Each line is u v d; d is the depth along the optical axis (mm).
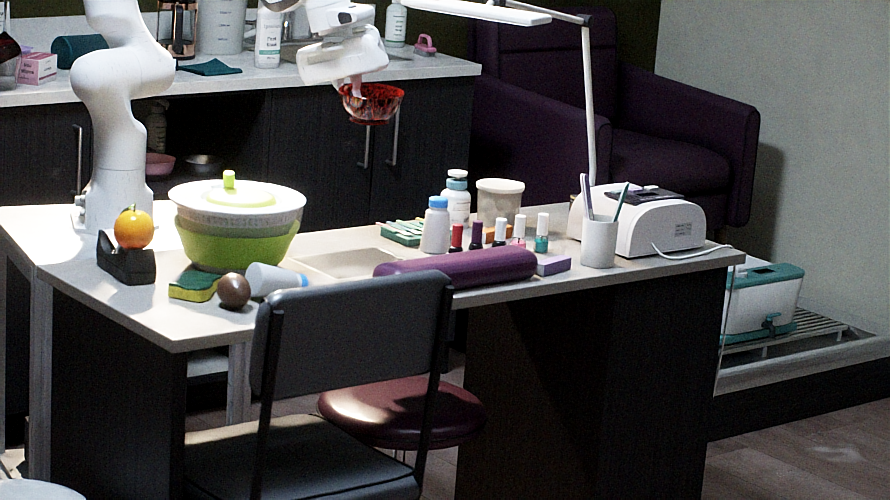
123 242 3524
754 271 5554
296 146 5061
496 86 5811
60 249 3916
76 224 4080
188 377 5034
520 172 5759
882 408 5632
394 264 3618
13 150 4522
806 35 6045
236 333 3335
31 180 4574
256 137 5008
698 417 4230
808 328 5727
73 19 5075
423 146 5339
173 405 3321
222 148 5137
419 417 3906
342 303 3312
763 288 5495
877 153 5880
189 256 3653
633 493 4152
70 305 3565
